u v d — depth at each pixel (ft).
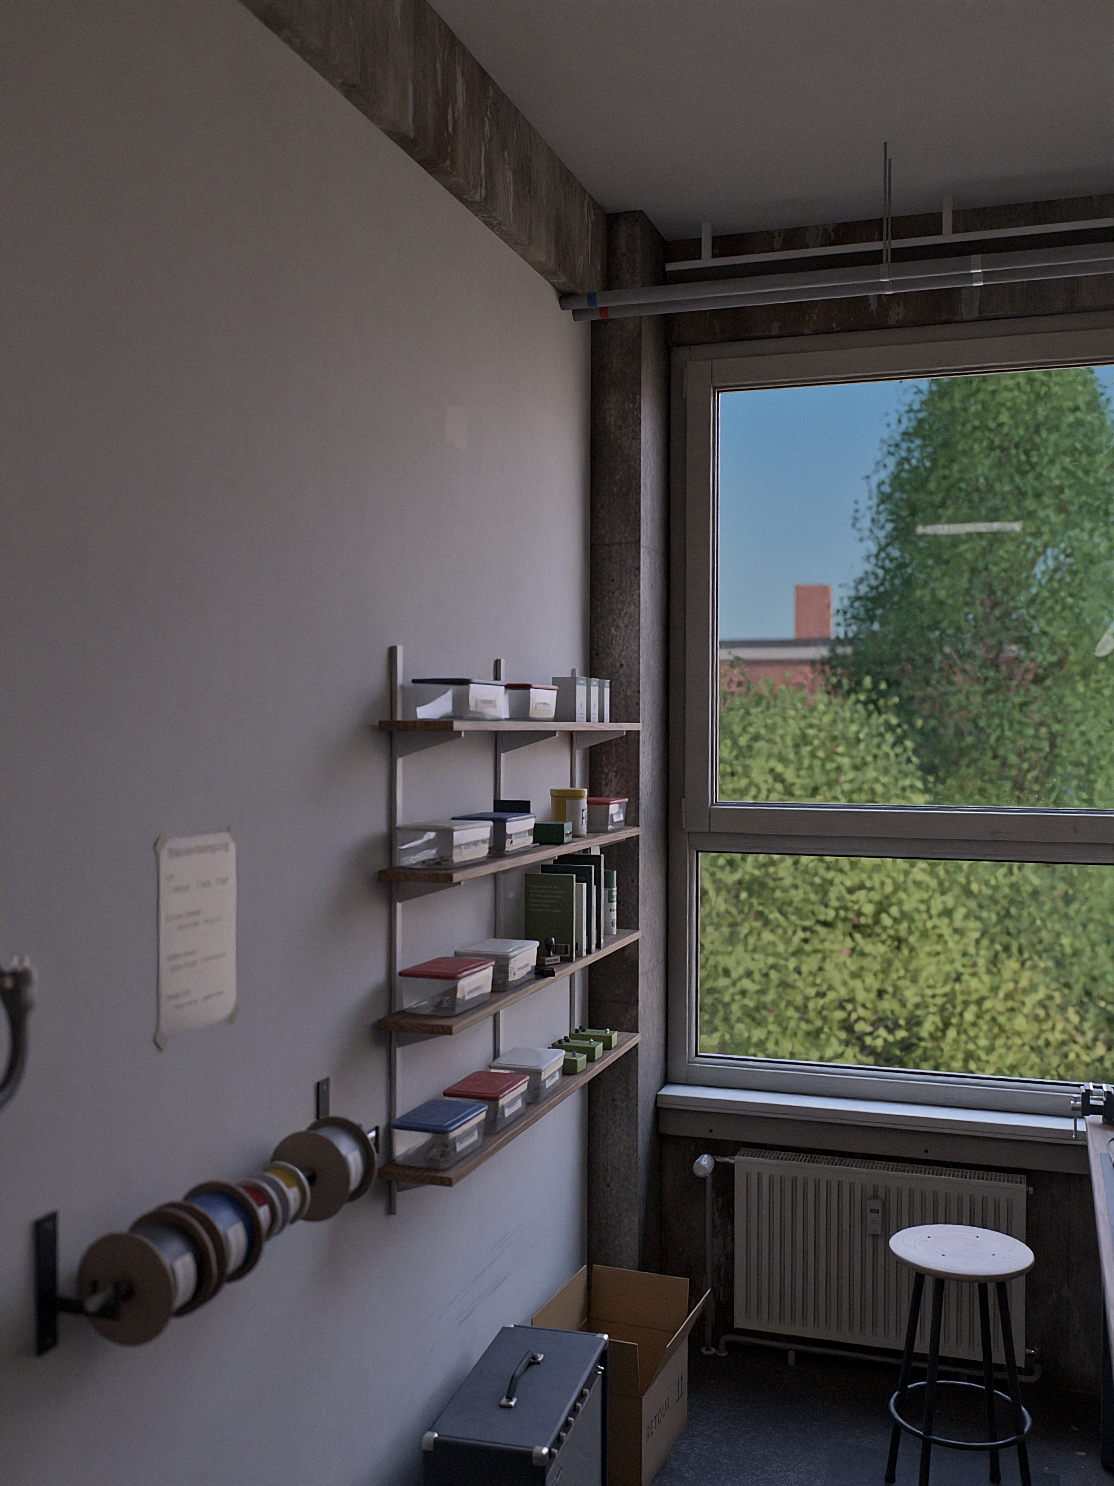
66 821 6.255
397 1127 9.138
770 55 10.222
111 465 6.538
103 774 6.500
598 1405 10.576
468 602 10.625
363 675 8.987
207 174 7.269
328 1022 8.580
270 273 7.869
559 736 12.660
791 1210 13.424
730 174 12.424
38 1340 6.078
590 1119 13.535
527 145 11.281
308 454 8.292
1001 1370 13.248
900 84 10.674
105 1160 6.536
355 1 8.453
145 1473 6.849
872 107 11.072
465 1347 10.682
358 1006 8.957
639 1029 13.408
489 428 11.001
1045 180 12.533
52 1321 6.162
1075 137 11.619
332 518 8.579
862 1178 13.210
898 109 11.106
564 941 11.396
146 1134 6.835
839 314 13.608
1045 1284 13.116
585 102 11.002
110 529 6.535
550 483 12.376
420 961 9.850
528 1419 9.397
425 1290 9.974
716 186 12.701
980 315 13.223
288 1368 8.153
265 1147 7.890
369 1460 9.155
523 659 11.764
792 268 13.334
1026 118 11.261
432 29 9.517
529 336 11.841
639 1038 13.140
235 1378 7.613
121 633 6.619
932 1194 13.012
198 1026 7.243
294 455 8.137
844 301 13.592
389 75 8.899
